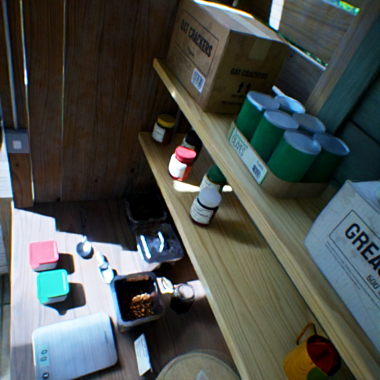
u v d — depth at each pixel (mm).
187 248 828
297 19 838
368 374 381
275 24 913
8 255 1703
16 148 1005
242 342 659
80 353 898
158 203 1348
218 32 700
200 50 773
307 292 462
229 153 670
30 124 1026
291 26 858
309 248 507
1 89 899
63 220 1247
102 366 889
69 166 1200
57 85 968
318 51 782
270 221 539
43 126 1047
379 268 397
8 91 909
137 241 1153
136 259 1211
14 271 1037
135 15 908
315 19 785
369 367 384
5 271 1794
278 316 733
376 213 400
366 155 630
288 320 732
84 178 1269
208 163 1129
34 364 861
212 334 1075
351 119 657
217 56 709
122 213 1366
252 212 570
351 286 435
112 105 1084
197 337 1051
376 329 405
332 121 685
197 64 791
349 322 427
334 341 423
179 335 1039
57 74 945
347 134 666
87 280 1088
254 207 564
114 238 1254
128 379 900
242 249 860
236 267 806
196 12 780
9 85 899
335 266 458
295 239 523
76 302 1020
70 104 1027
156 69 963
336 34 734
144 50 990
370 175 625
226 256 824
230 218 941
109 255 1189
